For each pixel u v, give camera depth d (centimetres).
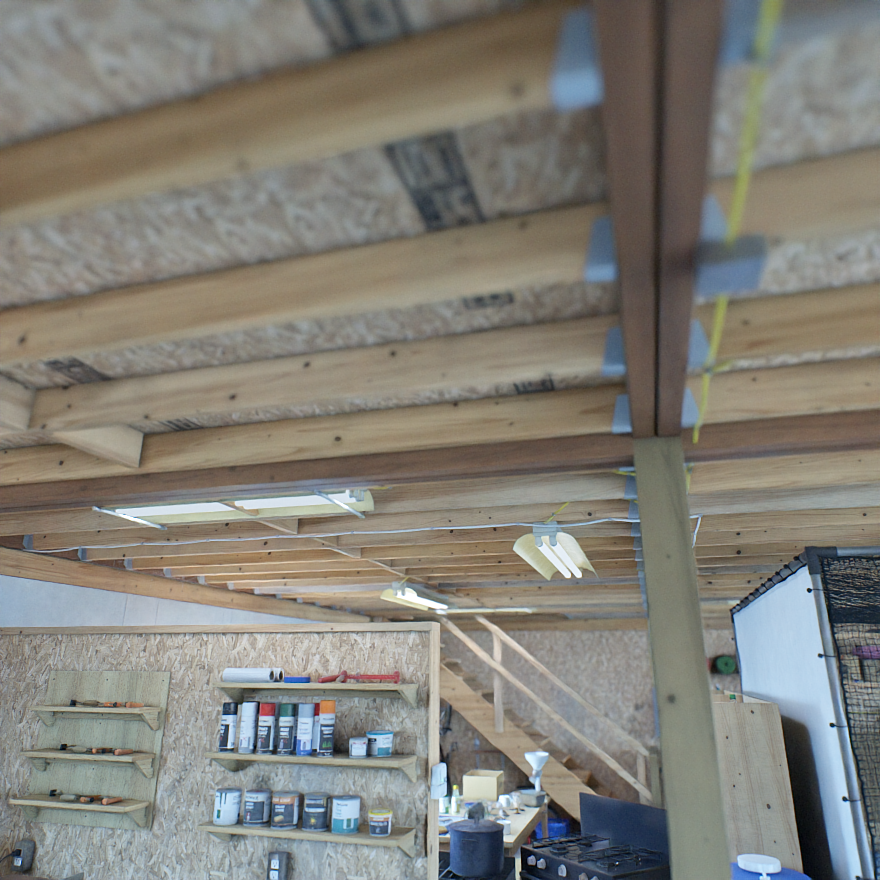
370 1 85.9
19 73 96.7
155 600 514.5
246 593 632.7
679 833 169.8
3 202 104.8
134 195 100.5
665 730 177.9
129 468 240.3
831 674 260.2
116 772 319.4
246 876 288.3
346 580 569.3
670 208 102.3
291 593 671.5
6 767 338.6
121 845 308.6
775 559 440.7
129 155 99.4
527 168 114.4
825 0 72.2
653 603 188.5
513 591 610.0
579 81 80.1
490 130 106.4
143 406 192.4
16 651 359.1
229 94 97.2
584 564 408.2
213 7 86.9
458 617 968.5
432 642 296.9
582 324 161.6
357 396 174.9
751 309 152.2
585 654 903.8
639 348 147.3
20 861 314.8
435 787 276.8
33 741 338.9
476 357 166.9
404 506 298.3
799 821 360.4
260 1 86.0
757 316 151.3
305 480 233.6
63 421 199.4
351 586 611.6
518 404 206.5
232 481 241.7
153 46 92.4
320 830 268.2
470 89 83.9
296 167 114.5
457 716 925.9
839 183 108.8
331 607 789.3
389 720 291.7
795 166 112.0
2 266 143.5
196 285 144.2
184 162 95.4
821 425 190.7
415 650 298.0
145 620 502.4
